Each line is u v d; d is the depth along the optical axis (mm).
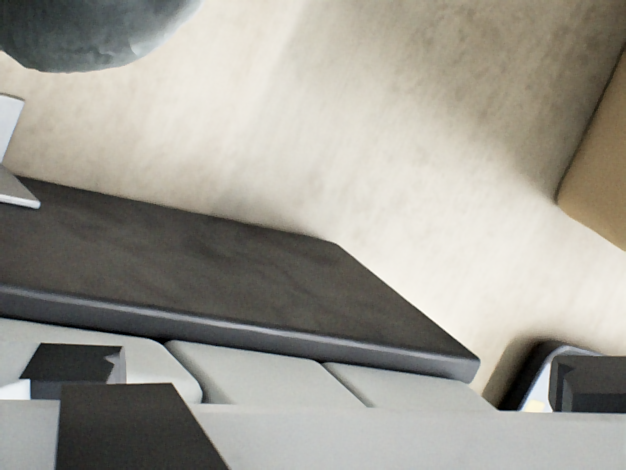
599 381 176
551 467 124
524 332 757
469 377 588
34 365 176
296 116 620
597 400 172
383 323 577
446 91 659
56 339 456
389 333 569
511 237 721
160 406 122
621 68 705
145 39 347
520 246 728
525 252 731
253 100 605
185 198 608
